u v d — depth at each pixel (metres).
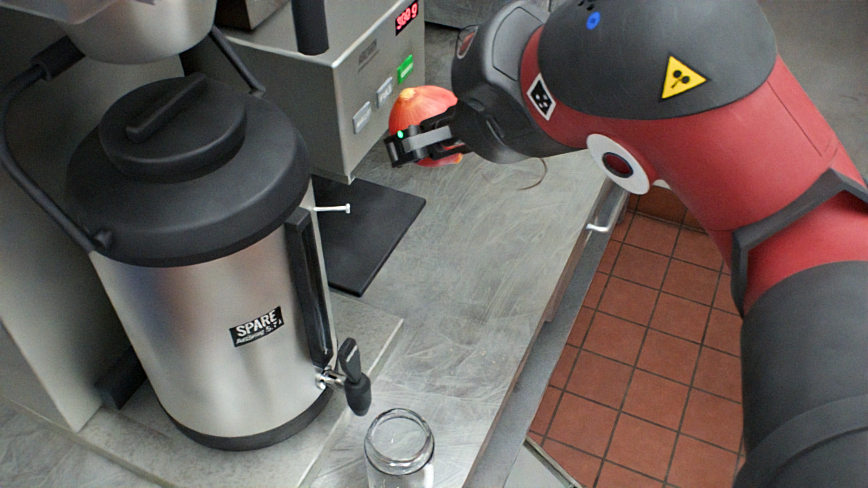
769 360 0.307
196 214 0.572
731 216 0.387
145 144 0.576
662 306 2.140
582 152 1.206
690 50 0.336
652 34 0.338
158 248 0.571
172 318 0.632
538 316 0.968
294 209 0.625
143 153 0.568
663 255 2.283
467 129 0.524
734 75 0.343
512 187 1.147
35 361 0.726
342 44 0.761
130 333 0.690
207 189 0.586
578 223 1.089
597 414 1.892
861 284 0.312
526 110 0.444
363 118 0.822
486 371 0.908
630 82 0.352
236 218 0.580
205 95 0.621
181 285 0.601
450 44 1.449
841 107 1.907
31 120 0.635
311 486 0.805
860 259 0.335
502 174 1.170
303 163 0.641
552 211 1.108
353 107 0.798
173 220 0.569
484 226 1.087
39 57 0.558
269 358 0.703
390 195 1.120
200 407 0.737
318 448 0.804
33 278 0.692
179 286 0.601
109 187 0.590
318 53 0.482
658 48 0.339
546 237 1.070
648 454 1.810
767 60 0.350
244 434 0.773
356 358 0.749
